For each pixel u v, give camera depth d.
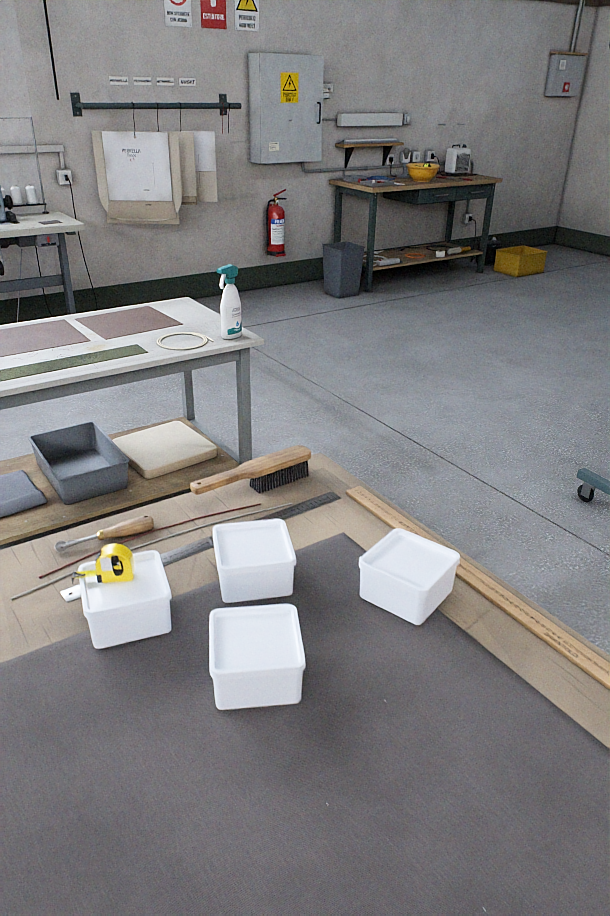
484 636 1.001
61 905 0.665
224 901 0.671
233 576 1.021
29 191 4.485
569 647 0.975
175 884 0.684
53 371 2.228
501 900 0.677
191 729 0.847
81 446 2.876
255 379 4.191
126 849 0.714
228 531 1.104
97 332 2.569
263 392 4.020
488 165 6.880
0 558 1.139
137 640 0.978
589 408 3.913
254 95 5.169
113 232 5.093
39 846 0.715
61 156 4.673
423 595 0.978
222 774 0.793
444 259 6.306
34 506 2.501
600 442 3.543
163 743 0.828
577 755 0.825
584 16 6.780
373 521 1.256
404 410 3.839
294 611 0.930
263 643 0.885
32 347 2.415
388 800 0.769
